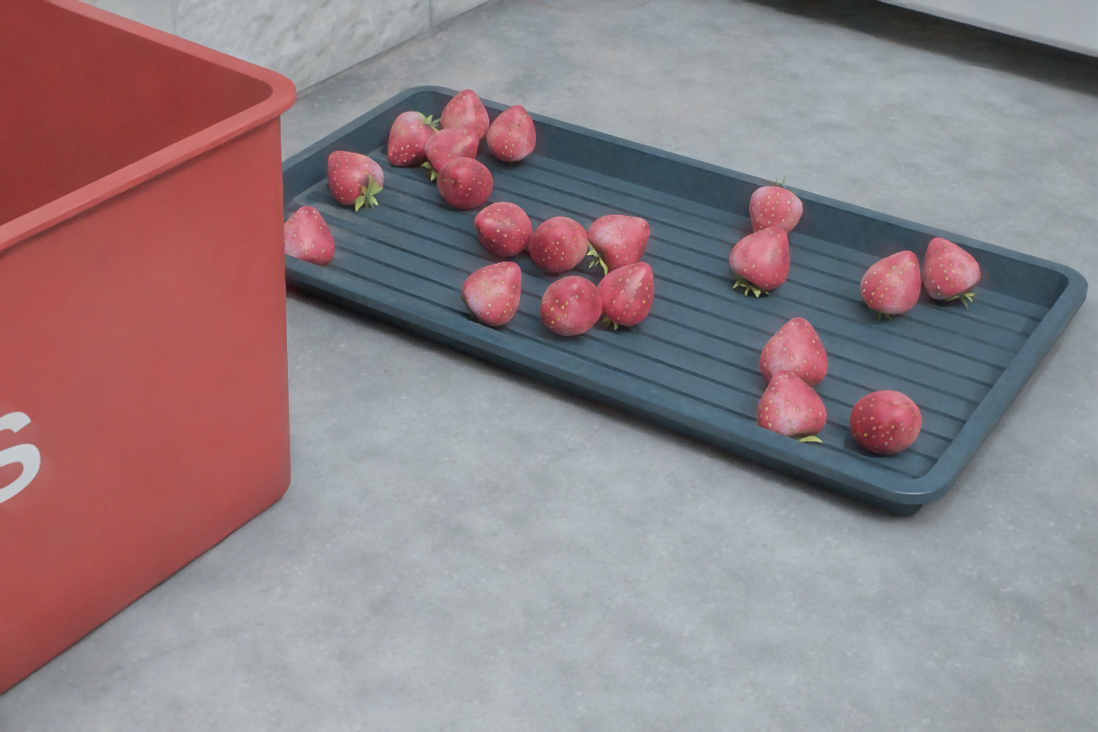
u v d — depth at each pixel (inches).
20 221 26.12
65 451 29.06
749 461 36.26
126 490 30.79
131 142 34.02
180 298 29.91
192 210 29.26
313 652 31.37
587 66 53.75
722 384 38.47
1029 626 31.92
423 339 40.34
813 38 55.59
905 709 30.11
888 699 30.32
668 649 31.41
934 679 30.74
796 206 43.09
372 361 39.55
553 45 55.16
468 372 39.15
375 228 44.70
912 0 53.06
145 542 31.85
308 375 39.07
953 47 54.93
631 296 39.50
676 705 30.21
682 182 45.89
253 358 32.31
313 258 41.85
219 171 29.42
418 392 38.48
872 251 43.40
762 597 32.61
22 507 28.74
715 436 36.39
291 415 37.73
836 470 34.24
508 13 57.47
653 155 46.11
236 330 31.55
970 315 40.82
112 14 33.15
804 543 33.97
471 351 39.58
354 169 44.74
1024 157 48.31
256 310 31.80
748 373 38.91
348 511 34.86
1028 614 32.20
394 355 39.76
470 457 36.40
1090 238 44.36
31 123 36.06
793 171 47.62
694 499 35.17
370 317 41.18
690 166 45.57
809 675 30.83
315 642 31.59
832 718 29.93
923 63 53.87
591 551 33.77
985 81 52.70
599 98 51.73
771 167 47.83
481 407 37.97
